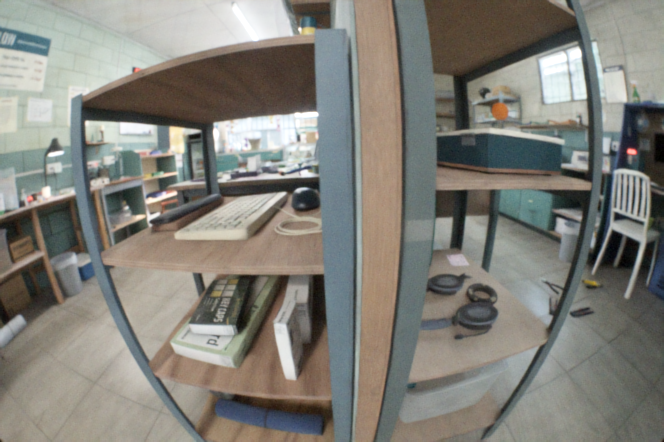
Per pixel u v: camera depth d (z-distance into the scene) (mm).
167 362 394
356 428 379
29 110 870
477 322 422
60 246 1363
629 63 809
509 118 2784
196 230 392
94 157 1841
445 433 438
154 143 2971
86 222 272
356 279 298
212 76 301
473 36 407
